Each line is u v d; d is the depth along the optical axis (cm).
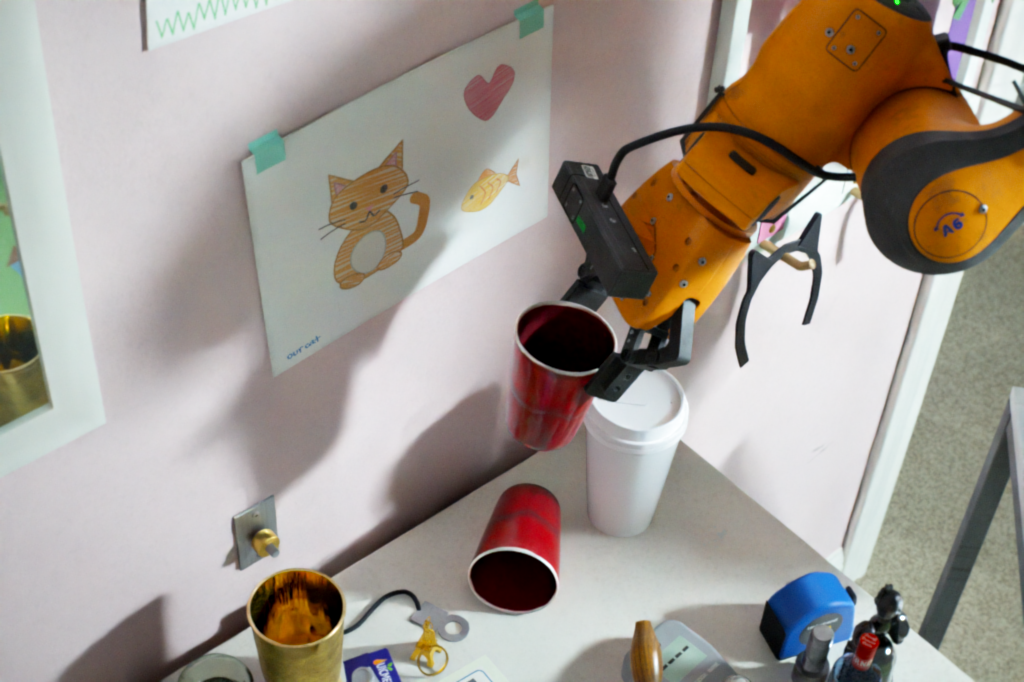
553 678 133.2
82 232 100.6
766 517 147.2
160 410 115.4
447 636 135.5
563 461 151.0
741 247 112.1
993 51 173.5
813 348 187.0
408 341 131.5
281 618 129.0
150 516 121.5
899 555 250.0
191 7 95.9
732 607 139.5
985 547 251.9
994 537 253.5
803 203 157.4
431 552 142.3
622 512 141.5
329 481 135.2
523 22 117.2
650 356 114.1
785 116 106.7
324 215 115.2
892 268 189.7
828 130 107.1
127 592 124.8
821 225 170.4
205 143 103.5
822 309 182.6
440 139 119.2
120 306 106.7
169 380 114.2
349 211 116.9
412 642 135.2
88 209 99.8
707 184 105.0
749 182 105.9
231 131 104.5
